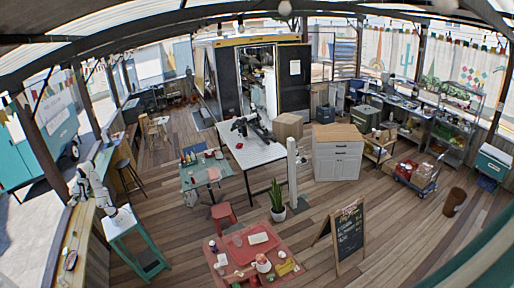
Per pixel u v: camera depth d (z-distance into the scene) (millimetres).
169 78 12443
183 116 6388
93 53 2372
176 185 3528
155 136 5212
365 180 3744
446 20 3415
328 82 5690
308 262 2402
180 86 7348
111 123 3700
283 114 4934
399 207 3149
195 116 6354
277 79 4842
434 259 2285
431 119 4322
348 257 2231
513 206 372
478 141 3666
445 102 3723
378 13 3036
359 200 2109
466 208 2990
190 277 2090
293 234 2774
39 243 1739
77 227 1393
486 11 945
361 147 3423
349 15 5076
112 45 2547
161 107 6883
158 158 4271
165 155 4383
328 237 2729
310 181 3732
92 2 701
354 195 3422
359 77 6263
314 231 2818
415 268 2218
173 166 4027
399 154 4472
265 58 6478
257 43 4171
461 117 3787
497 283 337
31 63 863
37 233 1879
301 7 2347
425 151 4475
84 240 1295
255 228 1947
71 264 1037
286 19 11556
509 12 1192
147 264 1897
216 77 4026
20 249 1447
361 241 2303
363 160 4280
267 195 3420
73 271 995
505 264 335
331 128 3714
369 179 3766
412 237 2637
